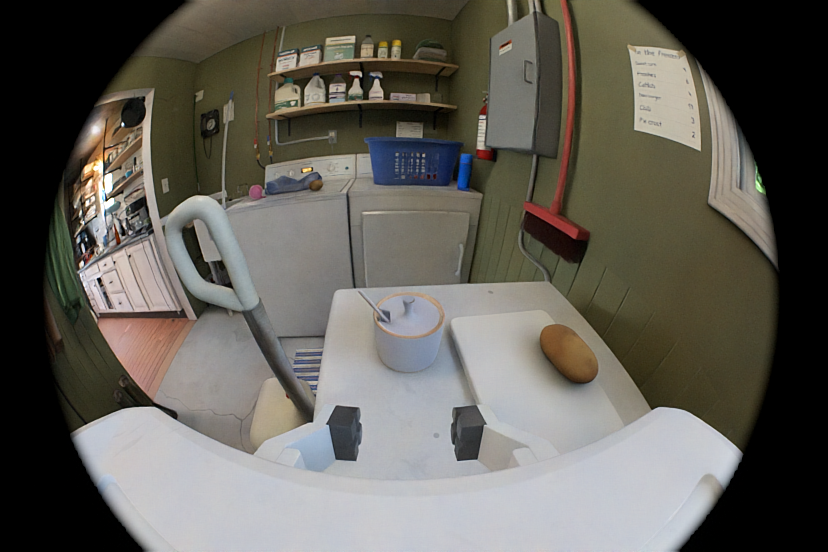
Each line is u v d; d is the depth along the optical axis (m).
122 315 1.225
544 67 0.368
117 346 0.915
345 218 1.054
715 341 0.128
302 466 0.051
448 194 1.080
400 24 0.895
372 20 0.841
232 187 1.444
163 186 0.891
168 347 1.160
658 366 0.275
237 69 0.827
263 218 0.969
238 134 1.202
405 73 1.191
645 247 0.314
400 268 1.255
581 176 0.471
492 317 0.377
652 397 0.272
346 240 1.119
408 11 0.784
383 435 0.226
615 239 0.401
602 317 0.461
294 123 1.289
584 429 0.199
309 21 0.730
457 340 0.334
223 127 1.115
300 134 1.353
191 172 1.201
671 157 0.178
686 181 0.162
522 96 0.500
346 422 0.073
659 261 0.279
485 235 1.141
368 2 0.627
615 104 0.261
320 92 1.066
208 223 0.180
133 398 0.513
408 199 1.075
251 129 1.215
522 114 0.533
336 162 1.370
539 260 0.731
